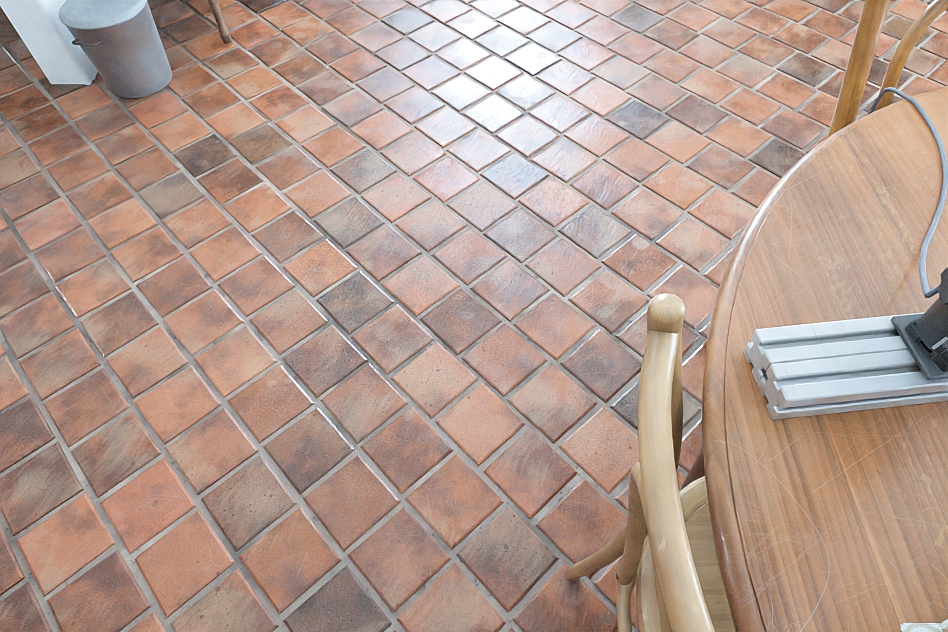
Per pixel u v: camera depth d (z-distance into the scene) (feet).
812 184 2.588
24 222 6.036
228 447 4.640
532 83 7.209
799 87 7.088
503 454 4.579
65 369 5.060
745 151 6.469
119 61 6.740
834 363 1.936
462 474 4.495
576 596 4.005
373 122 6.839
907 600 1.663
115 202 6.175
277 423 4.750
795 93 7.025
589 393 4.876
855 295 2.252
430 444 4.631
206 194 6.243
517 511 4.348
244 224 5.975
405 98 7.076
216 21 7.562
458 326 5.243
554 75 7.286
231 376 4.998
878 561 1.721
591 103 6.972
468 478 4.477
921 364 1.910
